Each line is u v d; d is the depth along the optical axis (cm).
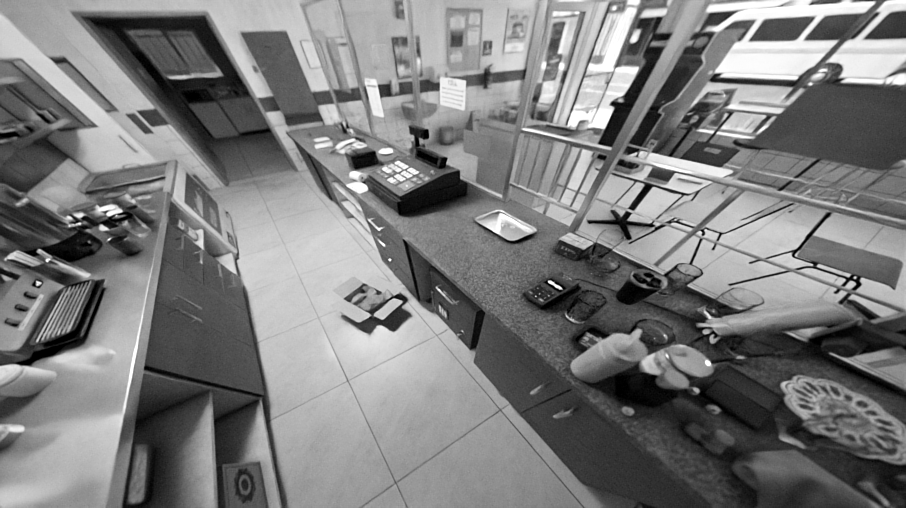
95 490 57.2
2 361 77.3
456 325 158.1
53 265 102.7
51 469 60.4
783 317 64.9
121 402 71.5
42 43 222.7
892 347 57.1
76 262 121.0
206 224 213.6
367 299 180.7
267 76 308.4
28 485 58.3
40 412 70.2
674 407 61.7
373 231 179.4
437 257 107.6
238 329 155.4
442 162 132.5
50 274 103.2
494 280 96.2
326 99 359.6
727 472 52.4
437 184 132.7
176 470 88.6
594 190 96.7
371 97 205.3
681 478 52.0
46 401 72.4
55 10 218.9
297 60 312.2
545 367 75.9
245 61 295.2
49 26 218.8
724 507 48.6
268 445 119.9
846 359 67.3
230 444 120.6
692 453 54.9
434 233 121.0
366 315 173.6
